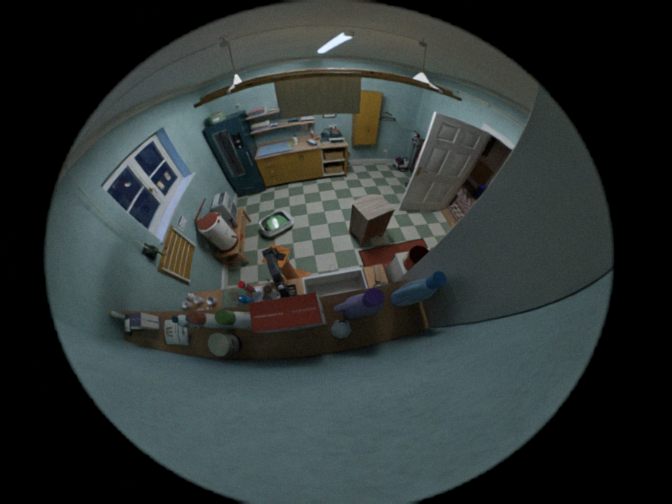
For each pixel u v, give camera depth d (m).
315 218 2.981
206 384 0.201
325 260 2.601
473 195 3.355
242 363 0.477
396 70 1.429
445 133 1.447
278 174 3.104
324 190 3.322
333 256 2.628
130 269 0.768
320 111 0.701
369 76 0.442
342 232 2.826
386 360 0.314
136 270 0.836
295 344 0.596
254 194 3.376
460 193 3.347
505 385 0.055
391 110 2.396
